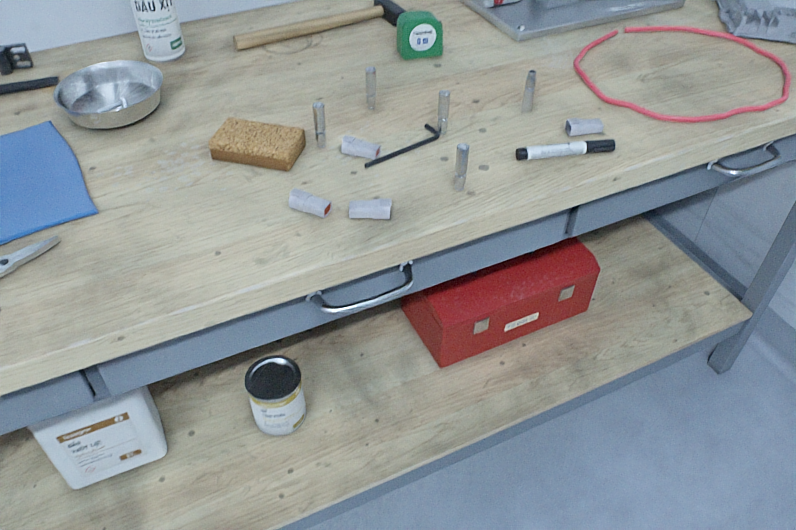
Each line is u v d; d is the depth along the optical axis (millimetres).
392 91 975
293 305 807
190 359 788
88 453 1142
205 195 792
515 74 1016
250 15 1174
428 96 965
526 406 1346
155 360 763
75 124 908
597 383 1388
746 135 911
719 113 938
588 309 1542
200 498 1197
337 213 768
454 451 1306
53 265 702
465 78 1005
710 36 1126
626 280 1612
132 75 966
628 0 1198
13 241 730
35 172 820
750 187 1663
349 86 985
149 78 957
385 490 1282
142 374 768
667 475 1498
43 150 854
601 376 1401
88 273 694
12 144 865
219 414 1328
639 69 1033
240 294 678
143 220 758
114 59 1051
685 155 875
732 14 1152
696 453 1539
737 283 1794
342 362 1426
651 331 1493
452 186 807
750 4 1144
